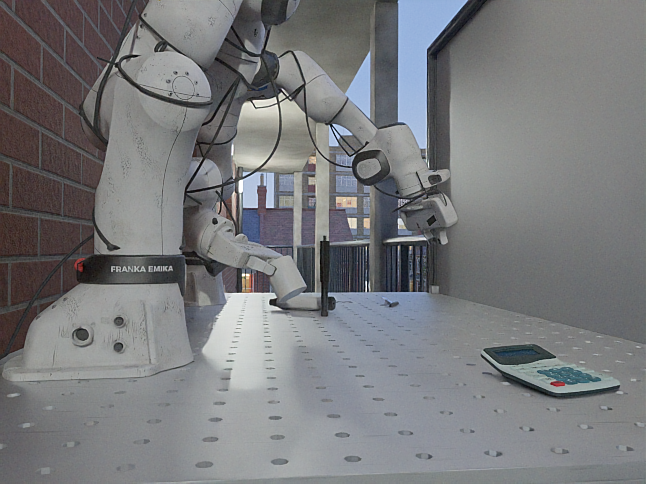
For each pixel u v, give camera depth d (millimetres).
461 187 1675
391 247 3053
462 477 373
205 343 863
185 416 487
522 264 1285
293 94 1414
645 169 878
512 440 430
